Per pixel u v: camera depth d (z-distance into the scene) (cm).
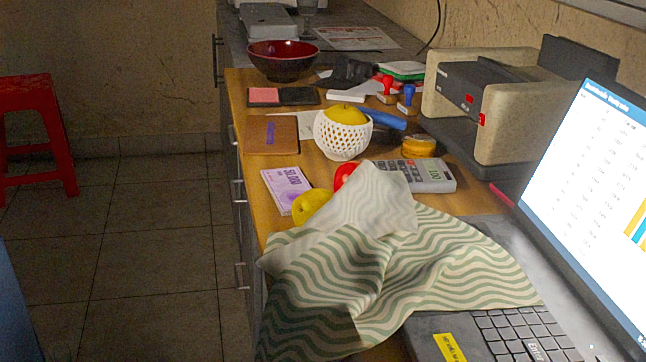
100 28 250.3
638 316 59.9
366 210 83.3
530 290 69.4
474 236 79.8
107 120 269.1
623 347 60.8
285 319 65.4
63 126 257.2
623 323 61.5
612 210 67.2
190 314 178.9
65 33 248.2
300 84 143.3
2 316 75.1
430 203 92.0
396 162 101.5
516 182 97.6
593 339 62.4
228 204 240.5
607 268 65.7
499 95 91.7
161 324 174.3
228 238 217.8
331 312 62.7
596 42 107.0
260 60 137.0
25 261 199.4
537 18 125.2
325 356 58.9
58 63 253.1
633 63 98.0
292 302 66.9
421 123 118.8
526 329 63.4
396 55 171.5
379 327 61.4
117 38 253.7
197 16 256.6
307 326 63.2
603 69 99.8
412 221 82.7
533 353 59.9
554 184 78.2
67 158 235.2
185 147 282.5
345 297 67.5
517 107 93.2
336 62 149.5
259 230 83.0
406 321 64.1
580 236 71.1
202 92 272.6
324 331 60.4
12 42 245.2
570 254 72.0
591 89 75.8
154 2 250.2
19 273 193.2
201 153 283.8
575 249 71.3
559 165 78.2
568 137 77.9
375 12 228.6
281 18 172.5
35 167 263.6
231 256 207.5
